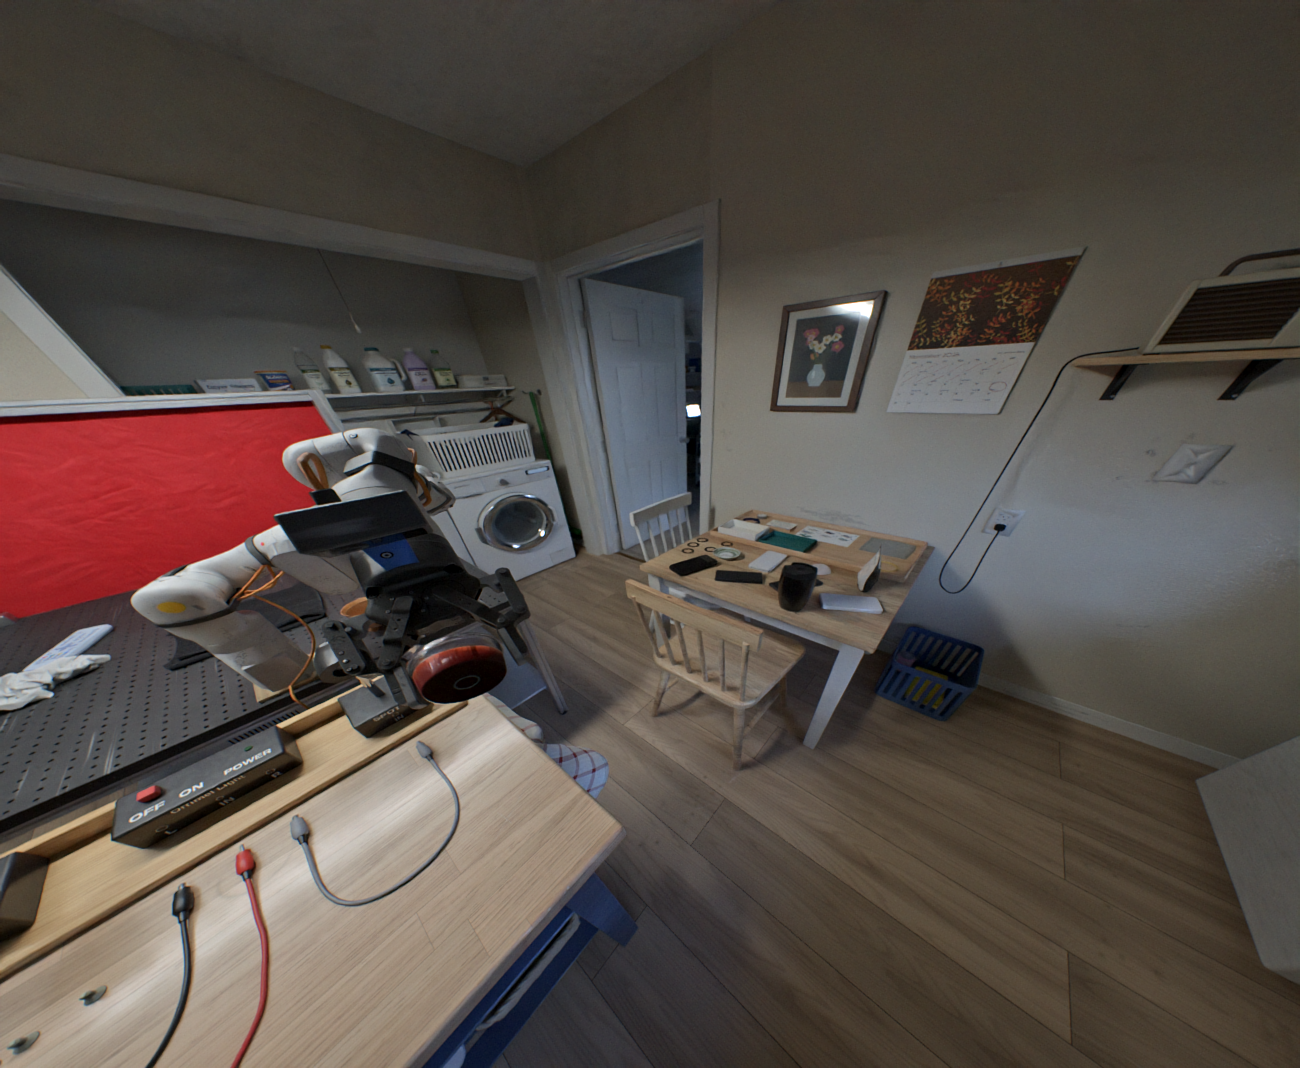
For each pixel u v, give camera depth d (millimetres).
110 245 1355
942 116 824
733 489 1737
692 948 842
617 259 1514
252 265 1601
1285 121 620
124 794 1225
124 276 1399
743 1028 736
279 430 1235
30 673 752
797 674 1595
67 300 1339
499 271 1605
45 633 951
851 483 1386
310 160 1113
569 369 1952
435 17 877
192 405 1059
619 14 889
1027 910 878
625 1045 722
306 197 1135
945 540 1293
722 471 1720
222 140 996
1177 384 826
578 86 1100
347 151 1156
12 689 726
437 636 901
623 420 2292
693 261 2800
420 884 369
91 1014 299
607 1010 764
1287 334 646
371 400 2077
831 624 933
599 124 1252
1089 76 700
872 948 830
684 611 842
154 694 738
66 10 802
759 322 1280
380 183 1233
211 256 1518
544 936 606
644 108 1151
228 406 1134
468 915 346
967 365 1011
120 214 980
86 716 693
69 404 928
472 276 2044
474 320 2245
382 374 1892
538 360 2085
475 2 847
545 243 1639
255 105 1011
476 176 1403
